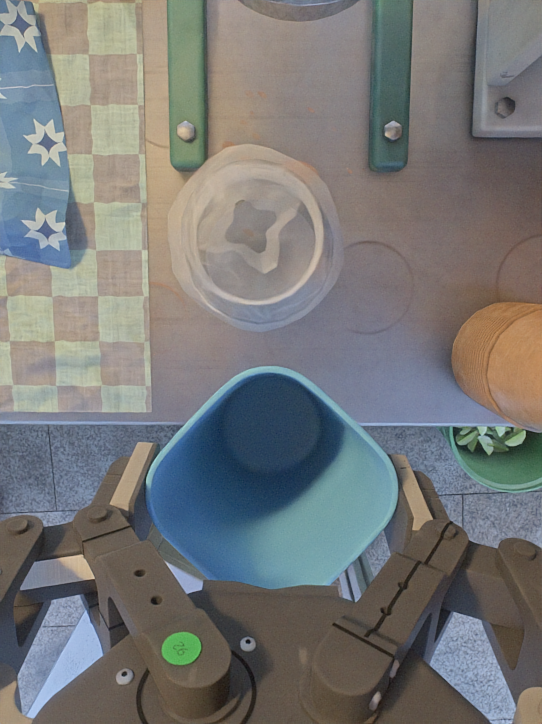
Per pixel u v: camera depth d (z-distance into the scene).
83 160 0.445
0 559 0.130
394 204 0.448
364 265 0.455
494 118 0.410
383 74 0.413
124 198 0.448
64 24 0.431
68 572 0.142
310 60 0.434
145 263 0.454
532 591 0.129
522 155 0.442
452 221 0.449
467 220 0.449
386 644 0.104
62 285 0.458
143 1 0.430
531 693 0.113
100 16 0.430
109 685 0.103
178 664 0.097
